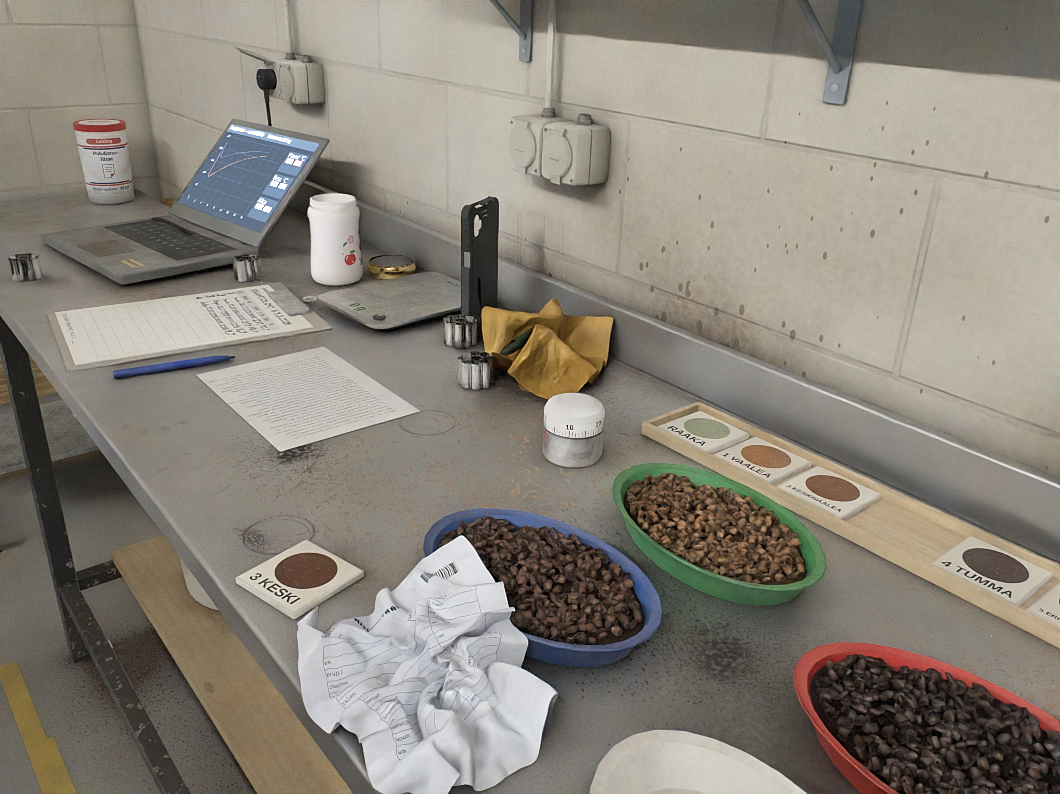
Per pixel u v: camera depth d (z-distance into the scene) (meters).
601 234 1.177
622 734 0.585
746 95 0.950
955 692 0.589
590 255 1.204
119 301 1.311
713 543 0.740
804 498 0.848
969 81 0.770
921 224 0.833
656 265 1.112
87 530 2.353
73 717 1.767
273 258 1.537
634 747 0.538
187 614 1.722
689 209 1.048
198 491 0.840
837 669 0.606
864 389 0.922
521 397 1.057
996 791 0.517
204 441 0.930
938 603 0.725
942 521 0.824
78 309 1.261
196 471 0.874
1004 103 0.752
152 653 1.939
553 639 0.631
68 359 1.103
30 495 2.498
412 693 0.598
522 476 0.887
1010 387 0.805
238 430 0.955
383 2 1.450
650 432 0.969
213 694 1.534
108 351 1.127
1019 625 0.699
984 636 0.689
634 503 0.793
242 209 1.565
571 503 0.844
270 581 0.709
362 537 0.781
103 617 2.041
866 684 0.590
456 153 1.391
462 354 1.084
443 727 0.540
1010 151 0.757
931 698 0.580
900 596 0.731
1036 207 0.752
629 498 0.801
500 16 1.232
